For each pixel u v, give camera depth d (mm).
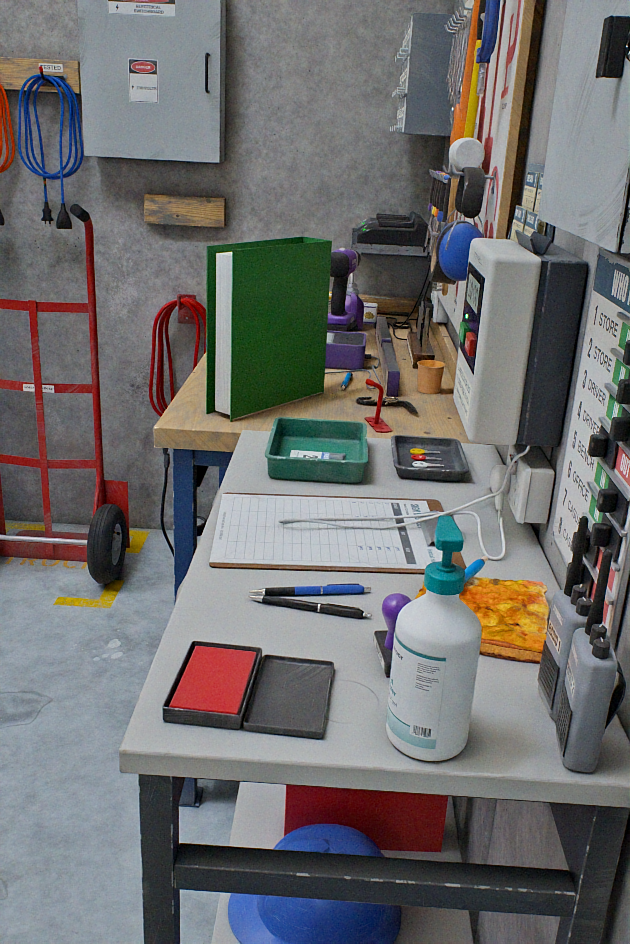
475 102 1536
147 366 2982
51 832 1817
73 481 3152
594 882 759
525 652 871
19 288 2902
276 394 1694
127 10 2481
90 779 1969
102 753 2052
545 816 1040
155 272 2864
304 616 937
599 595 706
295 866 779
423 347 2057
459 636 687
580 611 747
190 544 1668
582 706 699
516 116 1364
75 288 2894
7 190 2788
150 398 2898
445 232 1528
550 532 1098
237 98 2660
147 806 749
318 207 2767
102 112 2583
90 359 2982
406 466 1372
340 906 1300
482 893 770
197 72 2533
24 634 2510
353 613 935
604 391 877
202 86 2546
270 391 1677
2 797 1903
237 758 721
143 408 3038
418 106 2224
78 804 1895
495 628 892
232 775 726
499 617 912
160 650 863
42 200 2795
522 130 1398
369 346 2253
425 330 2042
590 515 899
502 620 906
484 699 813
